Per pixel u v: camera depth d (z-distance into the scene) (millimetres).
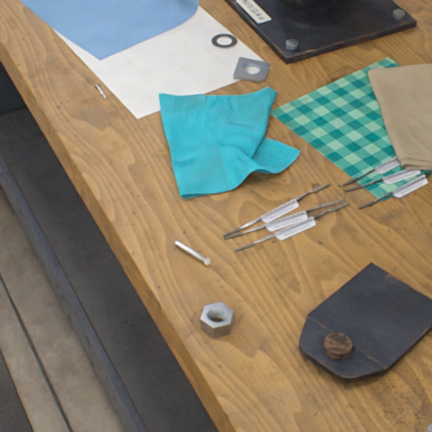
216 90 1261
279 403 893
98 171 1131
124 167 1138
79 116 1209
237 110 1225
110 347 1761
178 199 1099
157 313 1001
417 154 1155
